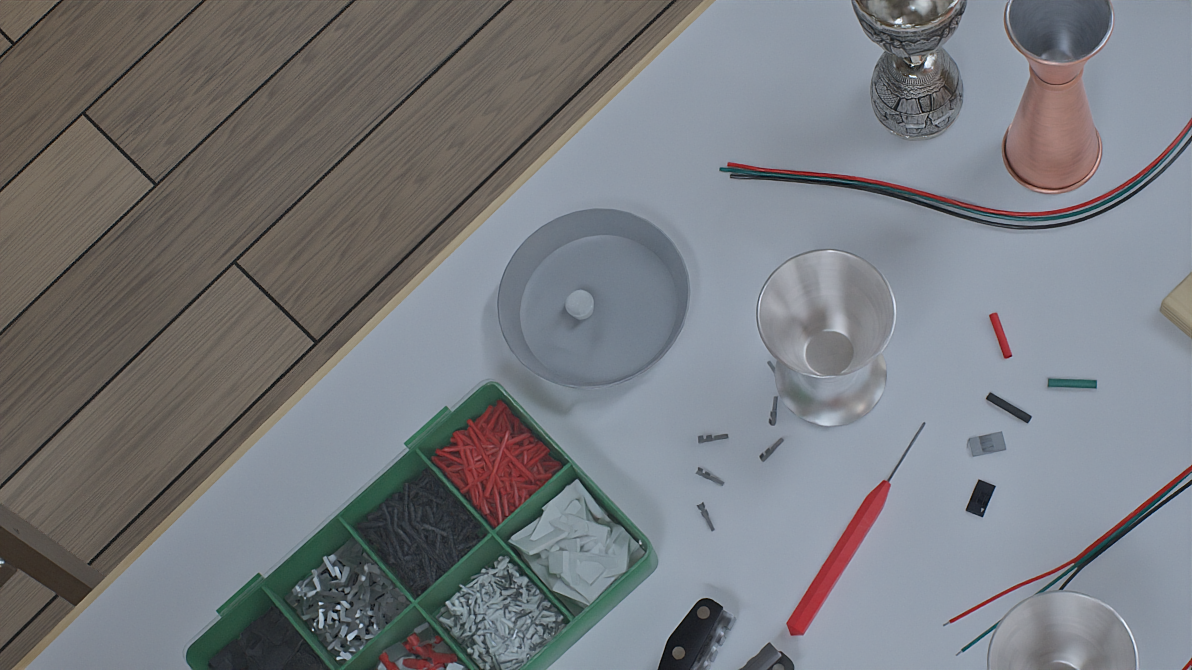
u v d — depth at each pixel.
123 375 1.768
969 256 0.869
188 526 0.887
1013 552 0.820
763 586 0.833
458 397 0.887
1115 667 0.742
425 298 0.907
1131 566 0.809
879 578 0.826
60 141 1.868
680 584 0.840
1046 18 0.798
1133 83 0.885
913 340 0.860
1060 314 0.853
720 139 0.910
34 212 1.845
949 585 0.820
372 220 1.780
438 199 1.776
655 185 0.907
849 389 0.844
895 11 0.842
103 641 0.875
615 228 0.895
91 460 1.744
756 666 0.807
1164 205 0.862
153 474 1.729
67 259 1.821
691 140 0.912
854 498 0.840
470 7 1.841
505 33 1.825
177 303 1.784
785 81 0.915
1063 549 0.817
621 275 0.892
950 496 0.833
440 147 1.794
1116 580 0.808
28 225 1.841
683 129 0.915
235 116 1.843
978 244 0.870
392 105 1.818
